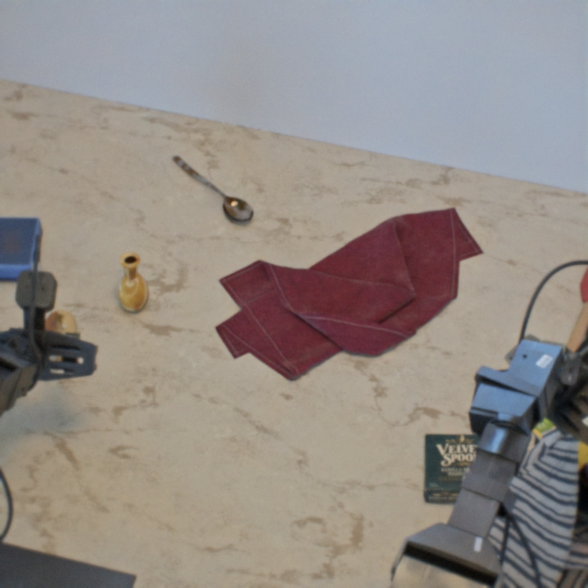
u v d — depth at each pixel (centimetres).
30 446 219.1
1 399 190.2
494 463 162.3
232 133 257.1
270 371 227.2
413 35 234.3
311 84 247.1
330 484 215.3
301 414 222.5
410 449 218.8
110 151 254.5
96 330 231.8
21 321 232.8
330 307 233.5
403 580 152.6
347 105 248.4
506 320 233.0
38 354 203.9
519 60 232.5
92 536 210.2
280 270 236.6
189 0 240.9
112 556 208.3
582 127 238.9
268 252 241.2
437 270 238.5
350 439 219.9
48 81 262.3
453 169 252.1
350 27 236.4
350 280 235.7
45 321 204.9
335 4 233.9
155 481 215.6
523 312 233.9
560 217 245.7
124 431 220.7
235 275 238.1
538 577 167.7
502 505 159.5
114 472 216.5
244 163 252.9
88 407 223.2
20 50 258.6
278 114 253.9
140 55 252.3
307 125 254.0
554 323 232.7
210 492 214.5
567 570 205.7
